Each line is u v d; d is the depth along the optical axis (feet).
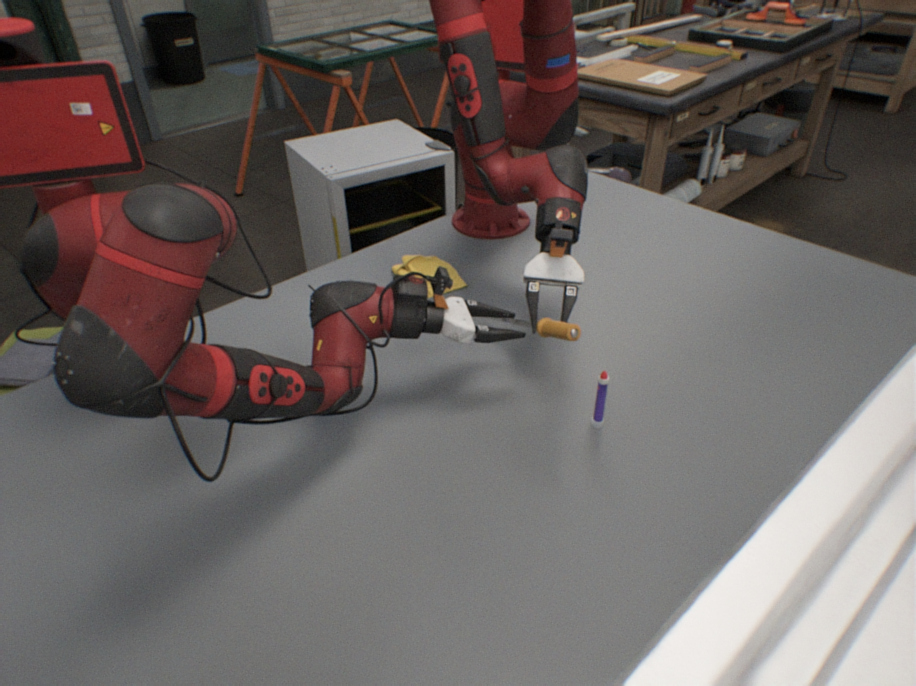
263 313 4.743
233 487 3.420
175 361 2.295
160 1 20.858
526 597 2.882
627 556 3.042
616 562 3.017
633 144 12.924
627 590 2.902
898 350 4.263
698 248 5.416
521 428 3.736
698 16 13.028
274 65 12.903
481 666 2.641
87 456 3.622
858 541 0.258
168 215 2.141
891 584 0.226
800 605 0.236
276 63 12.823
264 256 11.780
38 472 3.534
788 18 11.873
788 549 0.237
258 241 12.253
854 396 3.912
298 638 2.750
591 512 3.249
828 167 14.608
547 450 3.593
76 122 3.229
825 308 4.669
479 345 4.385
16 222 13.041
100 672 2.656
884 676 0.201
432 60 22.058
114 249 2.126
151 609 2.872
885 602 0.221
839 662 0.205
